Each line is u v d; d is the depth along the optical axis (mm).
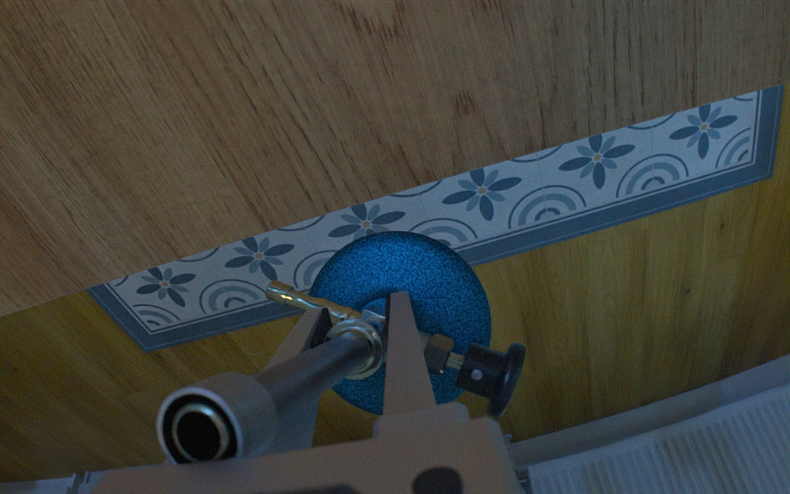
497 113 248
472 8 215
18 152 234
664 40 229
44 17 195
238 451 79
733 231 1380
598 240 1351
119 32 205
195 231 277
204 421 90
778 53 234
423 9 214
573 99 246
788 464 1480
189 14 205
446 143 257
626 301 1521
